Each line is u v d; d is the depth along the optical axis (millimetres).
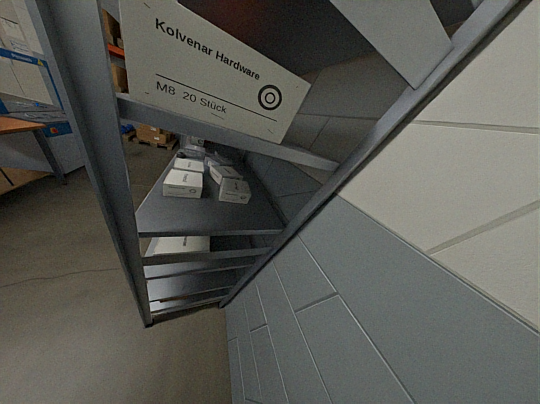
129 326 919
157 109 203
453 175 239
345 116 445
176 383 790
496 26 226
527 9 204
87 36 134
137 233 338
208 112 250
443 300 228
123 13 161
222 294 1138
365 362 302
